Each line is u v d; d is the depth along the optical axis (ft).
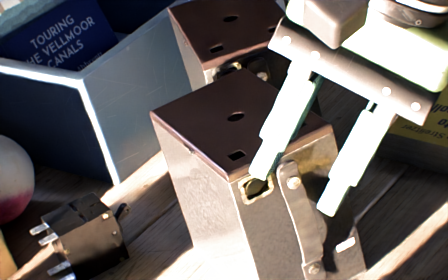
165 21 3.384
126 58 3.291
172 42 3.422
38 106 3.375
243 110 2.688
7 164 3.184
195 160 2.632
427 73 2.074
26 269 3.123
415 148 3.044
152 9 3.965
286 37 2.137
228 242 2.704
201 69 2.969
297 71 2.183
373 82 2.115
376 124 2.174
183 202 2.899
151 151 3.436
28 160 3.267
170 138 2.732
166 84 3.434
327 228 2.663
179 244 3.050
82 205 3.020
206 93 2.798
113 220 2.981
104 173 3.365
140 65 3.338
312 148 2.555
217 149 2.573
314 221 2.597
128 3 4.025
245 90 2.765
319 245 2.632
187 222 2.956
